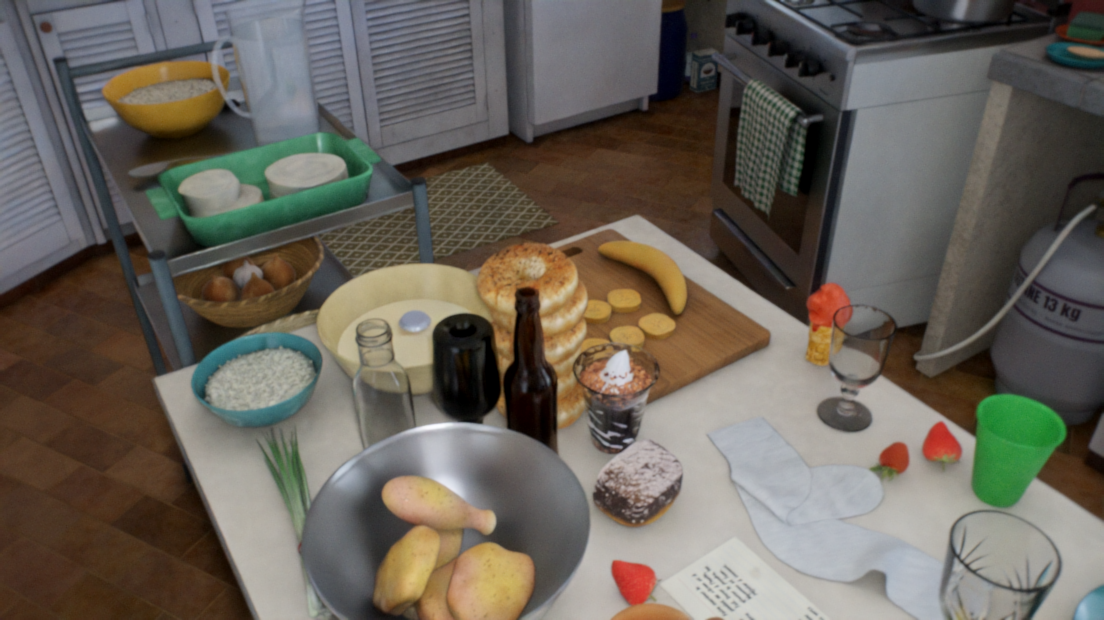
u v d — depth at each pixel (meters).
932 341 2.350
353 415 1.135
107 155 1.536
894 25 2.228
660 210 3.179
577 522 0.881
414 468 0.969
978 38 2.079
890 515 0.983
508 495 0.967
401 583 0.816
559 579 0.866
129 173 1.444
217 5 2.811
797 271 2.401
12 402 2.390
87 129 1.573
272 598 0.910
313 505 0.877
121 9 2.665
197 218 1.231
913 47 2.042
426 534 0.840
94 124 1.647
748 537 0.962
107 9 2.645
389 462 0.955
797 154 2.241
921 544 0.949
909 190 2.269
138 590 1.882
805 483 1.015
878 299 2.447
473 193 3.304
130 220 2.972
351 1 3.019
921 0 2.132
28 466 2.191
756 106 2.301
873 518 0.980
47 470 2.178
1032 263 2.103
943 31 2.077
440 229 3.091
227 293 1.735
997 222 2.189
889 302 2.465
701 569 0.928
